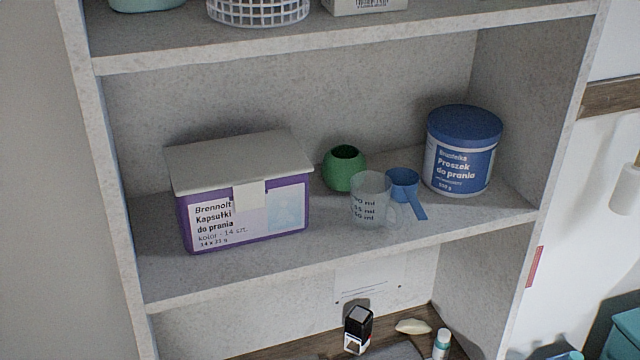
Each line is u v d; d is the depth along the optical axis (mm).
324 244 800
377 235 818
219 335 1102
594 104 1106
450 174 870
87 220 880
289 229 804
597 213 1327
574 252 1380
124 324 1016
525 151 876
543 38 796
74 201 855
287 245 796
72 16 503
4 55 717
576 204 1282
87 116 555
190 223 740
